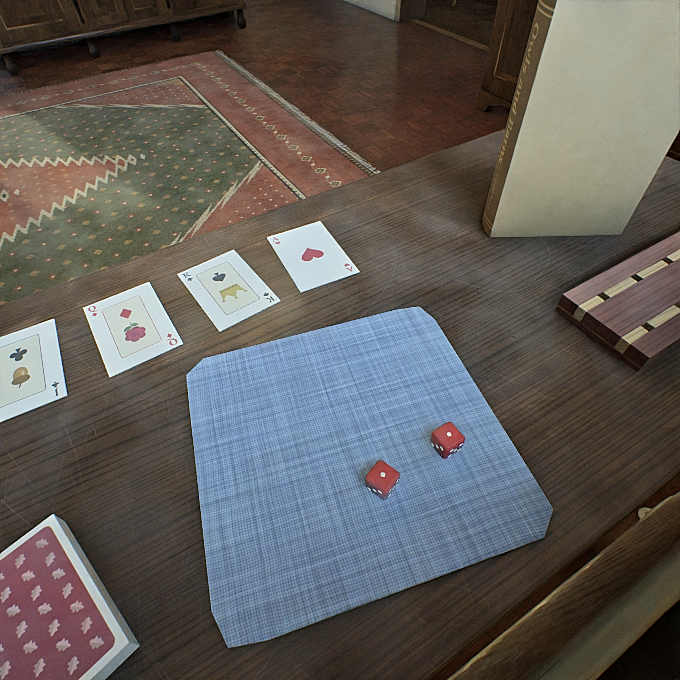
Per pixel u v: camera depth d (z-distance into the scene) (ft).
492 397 1.013
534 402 1.001
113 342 1.151
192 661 0.710
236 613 0.745
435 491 0.870
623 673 1.729
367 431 0.959
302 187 6.111
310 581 0.773
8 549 0.785
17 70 9.306
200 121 7.571
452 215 1.477
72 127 7.569
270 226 1.468
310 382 1.047
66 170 6.614
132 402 1.034
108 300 1.254
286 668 0.700
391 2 10.859
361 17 11.301
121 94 8.446
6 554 0.780
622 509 0.843
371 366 1.072
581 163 1.201
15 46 9.042
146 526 0.849
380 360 1.083
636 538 1.958
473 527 0.824
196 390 1.042
